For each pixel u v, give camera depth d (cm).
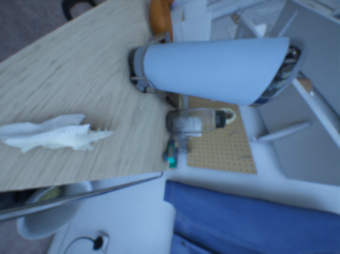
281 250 25.0
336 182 21.6
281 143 37.1
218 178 43.7
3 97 5.7
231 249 29.1
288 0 56.3
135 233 44.3
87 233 51.6
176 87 14.6
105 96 12.5
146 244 41.0
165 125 35.1
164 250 38.3
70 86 9.0
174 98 39.0
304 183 34.0
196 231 34.4
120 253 42.5
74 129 7.8
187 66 11.5
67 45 8.8
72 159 9.0
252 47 8.6
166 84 15.0
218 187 42.1
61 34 8.3
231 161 43.5
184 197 39.3
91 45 10.9
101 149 11.8
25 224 36.2
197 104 65.6
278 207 29.3
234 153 44.6
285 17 59.2
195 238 33.7
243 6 111.2
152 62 13.8
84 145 9.4
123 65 15.8
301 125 28.2
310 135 27.0
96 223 52.6
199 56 10.6
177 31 33.0
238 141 46.4
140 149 19.7
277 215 28.4
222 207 33.7
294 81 31.5
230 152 45.3
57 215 46.7
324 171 23.9
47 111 7.5
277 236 26.3
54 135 7.1
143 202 49.6
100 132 9.9
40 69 7.2
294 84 31.1
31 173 6.6
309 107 27.0
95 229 51.2
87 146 9.7
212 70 10.4
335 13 42.9
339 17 39.5
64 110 8.5
